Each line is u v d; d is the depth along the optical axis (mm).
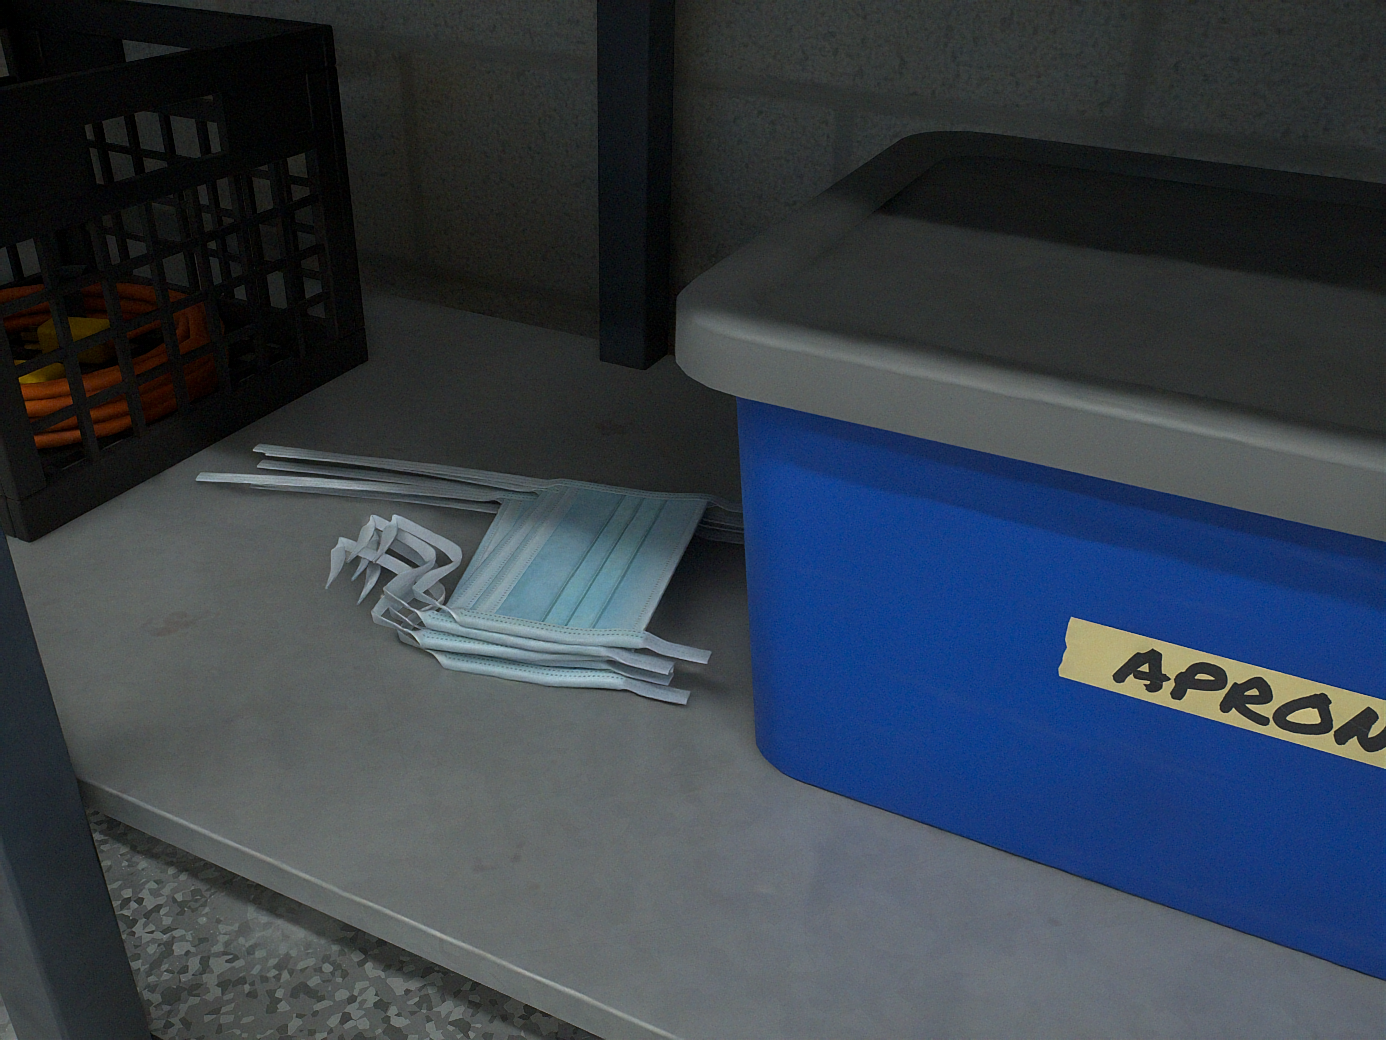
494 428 922
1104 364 456
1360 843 474
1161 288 530
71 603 713
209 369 931
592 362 1033
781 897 536
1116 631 473
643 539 733
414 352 1041
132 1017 646
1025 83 870
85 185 741
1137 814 514
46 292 737
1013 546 475
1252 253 576
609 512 762
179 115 982
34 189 711
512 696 650
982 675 513
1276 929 513
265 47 840
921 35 886
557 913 526
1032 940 520
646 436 917
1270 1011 492
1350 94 788
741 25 940
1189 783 495
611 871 547
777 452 501
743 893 538
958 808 558
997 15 858
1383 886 479
